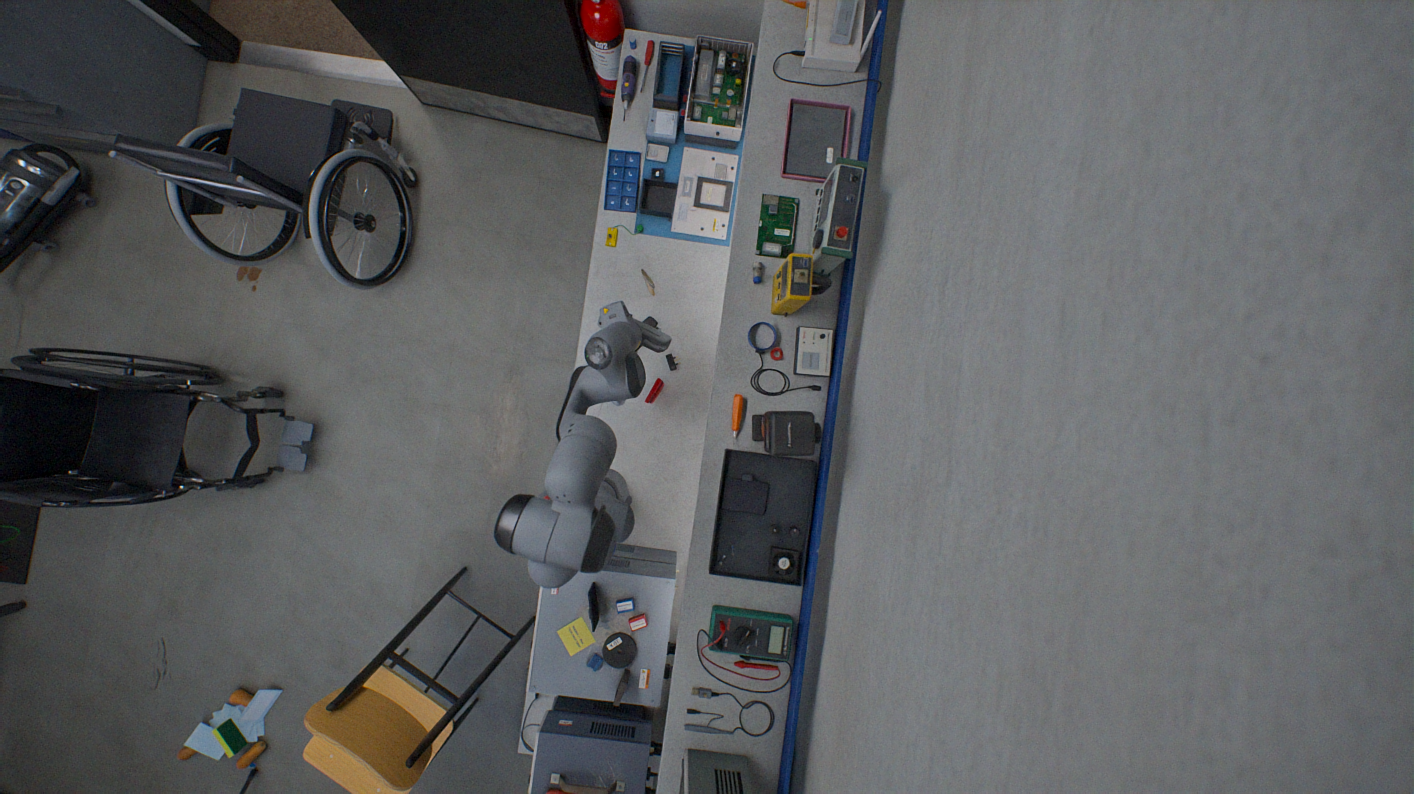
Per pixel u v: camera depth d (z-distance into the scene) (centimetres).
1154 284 40.7
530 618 229.2
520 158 239.4
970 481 62.0
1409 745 24.0
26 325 231.9
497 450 233.8
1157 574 37.2
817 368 104.3
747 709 104.5
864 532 92.4
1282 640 29.3
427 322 235.5
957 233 73.6
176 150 153.1
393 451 233.0
